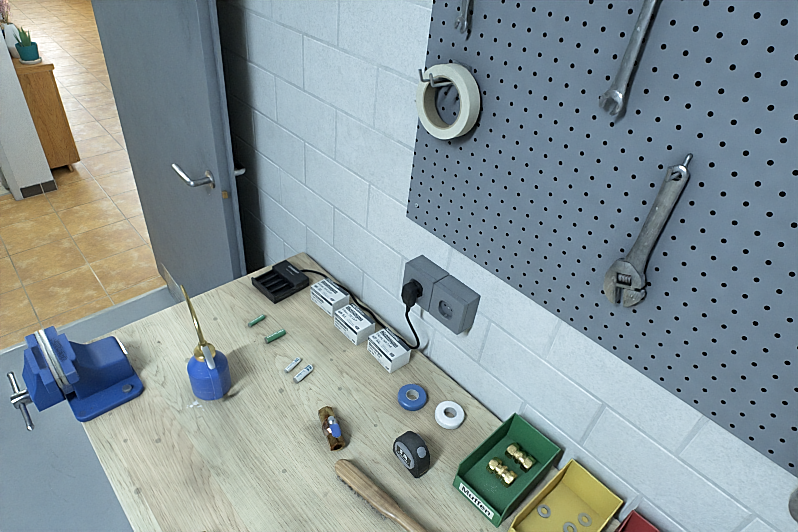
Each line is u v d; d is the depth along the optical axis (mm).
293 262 1361
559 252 753
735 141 525
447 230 922
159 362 1055
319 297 1214
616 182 644
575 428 894
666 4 525
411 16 822
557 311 798
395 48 877
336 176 1170
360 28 923
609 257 693
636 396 770
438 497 879
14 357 2106
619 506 815
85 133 3810
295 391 1030
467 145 810
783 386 579
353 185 1131
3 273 2507
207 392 973
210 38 1117
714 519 743
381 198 1071
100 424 927
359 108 1014
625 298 668
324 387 1045
